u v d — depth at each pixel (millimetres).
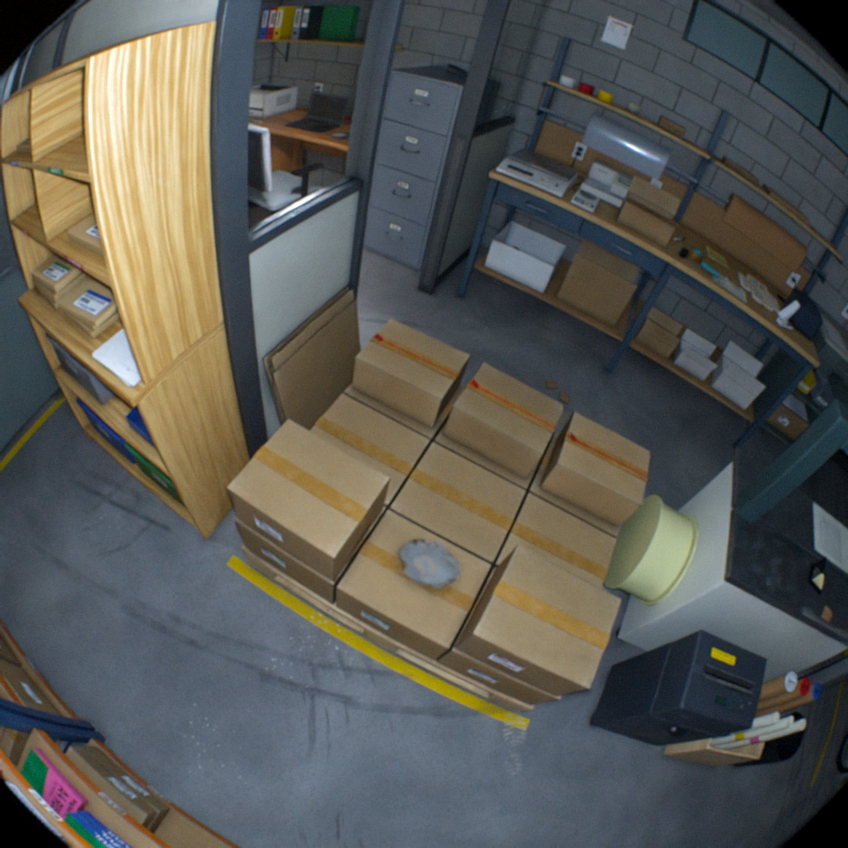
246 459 1743
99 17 552
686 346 2639
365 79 1176
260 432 1709
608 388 2684
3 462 1614
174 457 1278
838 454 2783
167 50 512
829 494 2586
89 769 766
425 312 2775
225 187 902
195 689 1341
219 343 1242
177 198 809
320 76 2815
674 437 2552
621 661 1573
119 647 1343
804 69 1178
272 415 1804
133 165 645
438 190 2557
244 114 801
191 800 1052
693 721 1063
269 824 1076
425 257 2710
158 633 1429
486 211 2430
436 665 1461
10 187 816
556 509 1648
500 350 2690
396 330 1806
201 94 673
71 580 1431
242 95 755
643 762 1396
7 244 1197
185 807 1023
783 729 1045
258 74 2802
